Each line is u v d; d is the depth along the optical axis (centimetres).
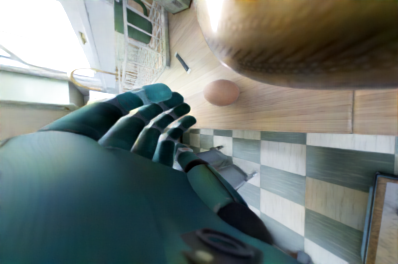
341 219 63.5
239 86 13.8
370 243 47.2
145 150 7.1
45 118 138.8
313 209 72.5
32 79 94.0
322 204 69.2
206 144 156.2
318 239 71.2
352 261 61.0
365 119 7.0
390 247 43.5
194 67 21.3
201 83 19.8
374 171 54.7
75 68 70.4
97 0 38.1
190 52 22.1
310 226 74.0
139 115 7.9
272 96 11.0
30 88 93.5
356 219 59.4
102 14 42.9
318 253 71.4
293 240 81.6
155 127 9.6
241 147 112.5
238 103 14.0
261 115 11.9
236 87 11.7
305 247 76.4
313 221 72.7
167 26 29.9
